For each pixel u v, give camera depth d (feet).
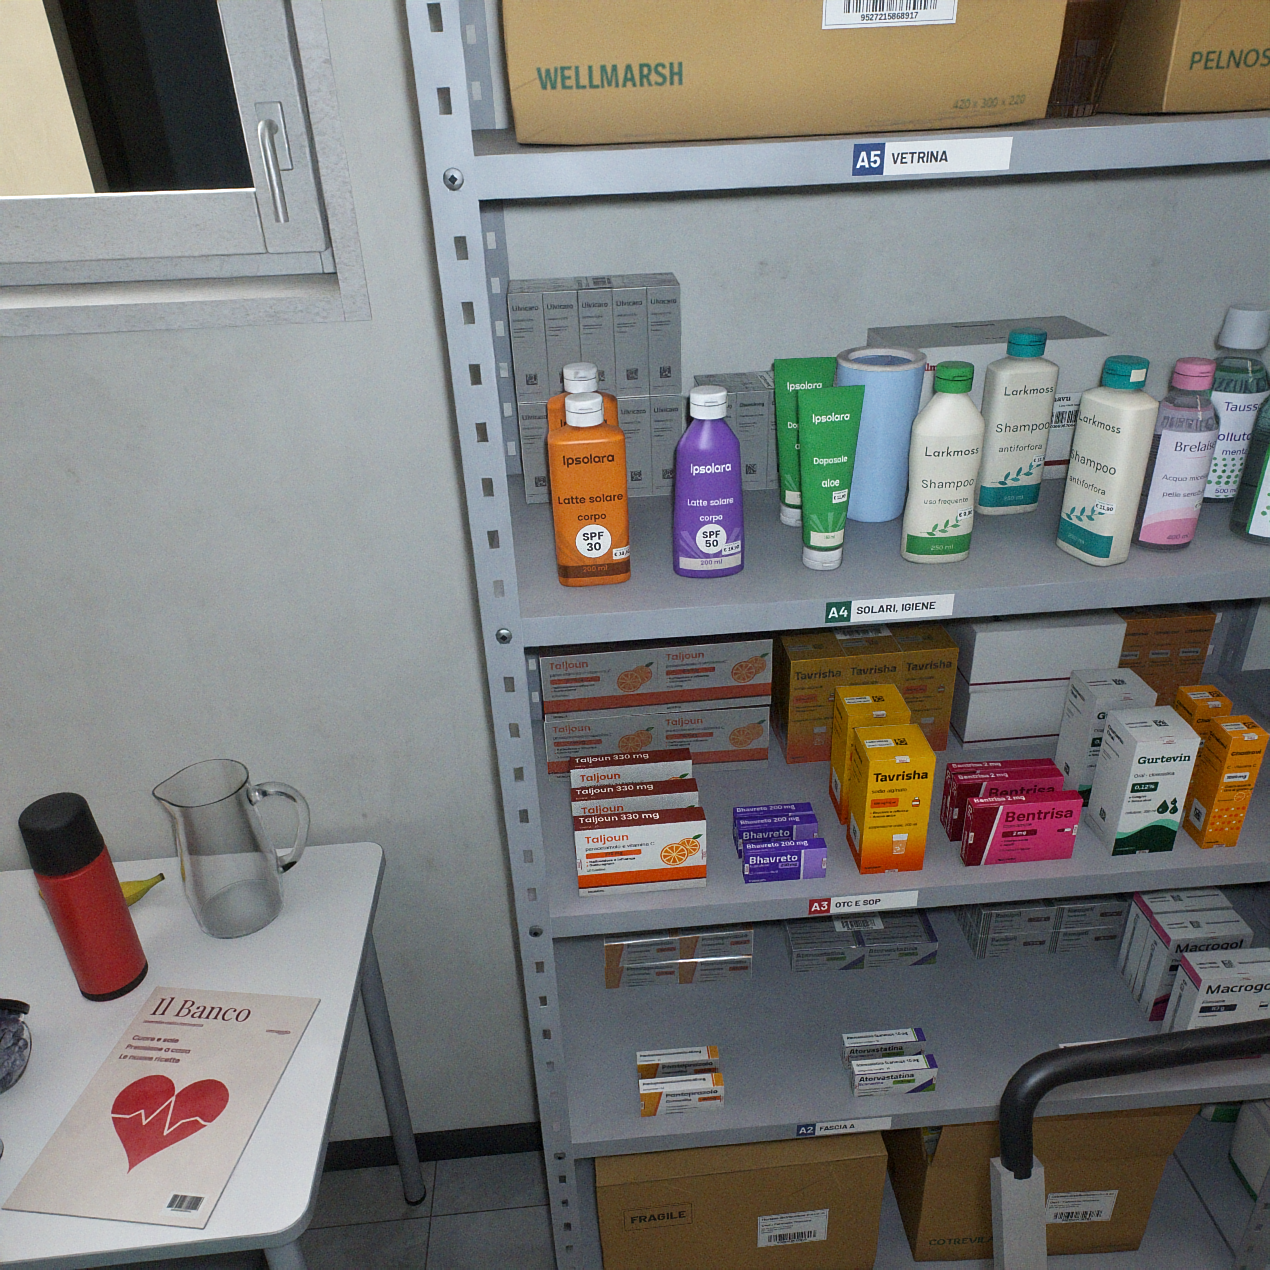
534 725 4.736
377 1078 5.847
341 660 4.586
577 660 4.069
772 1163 4.667
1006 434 3.517
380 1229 5.828
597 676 4.112
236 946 4.406
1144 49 2.832
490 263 3.829
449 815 5.030
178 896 4.690
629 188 2.560
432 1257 5.681
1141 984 4.714
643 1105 4.295
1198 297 4.125
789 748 4.367
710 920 3.725
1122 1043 2.604
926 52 2.605
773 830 3.842
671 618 3.134
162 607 4.401
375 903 4.653
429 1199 5.970
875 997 4.840
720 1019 4.757
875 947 4.929
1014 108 2.682
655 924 3.713
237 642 4.505
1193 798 3.886
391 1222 5.860
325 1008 4.095
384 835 5.056
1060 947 5.023
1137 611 4.450
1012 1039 4.613
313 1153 3.549
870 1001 4.820
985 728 4.416
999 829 3.743
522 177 2.530
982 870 3.796
